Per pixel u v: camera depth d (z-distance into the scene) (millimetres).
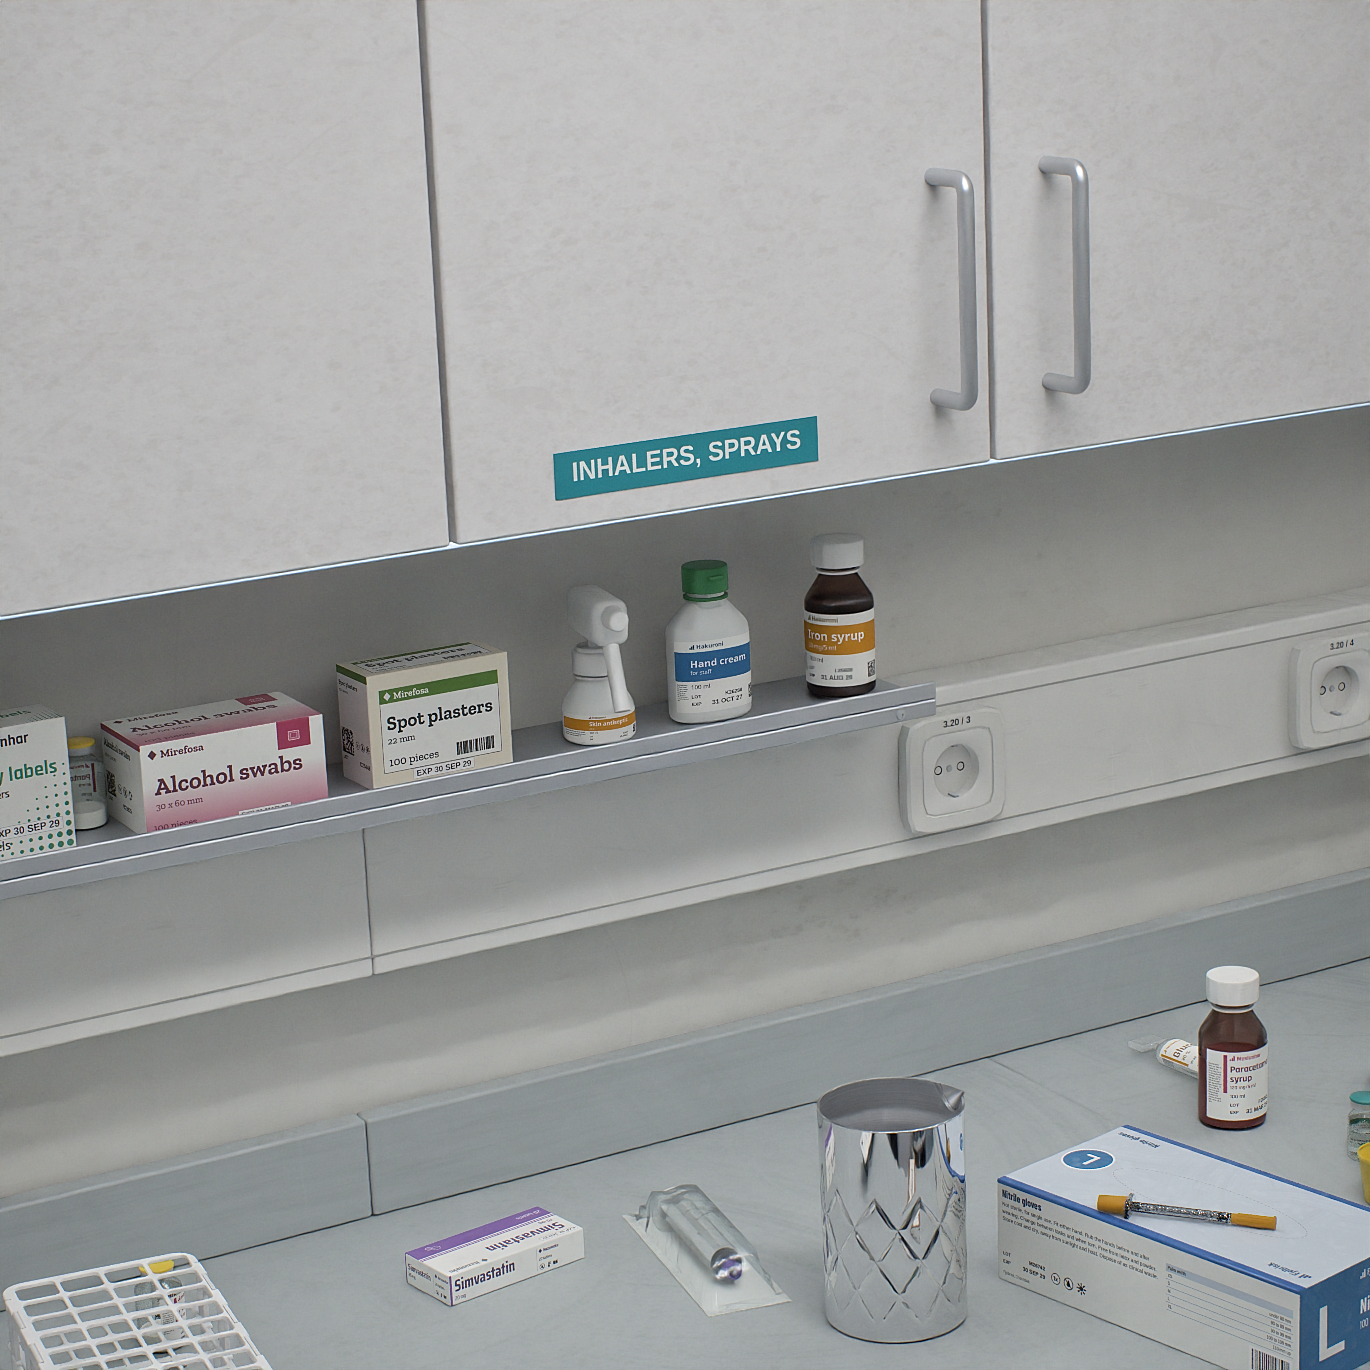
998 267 1944
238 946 2107
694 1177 2275
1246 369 2051
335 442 1755
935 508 2371
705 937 2347
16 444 1668
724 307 1857
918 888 2431
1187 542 2492
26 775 1986
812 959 2397
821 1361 1996
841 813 2320
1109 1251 2018
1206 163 2004
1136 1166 2090
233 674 2125
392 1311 2089
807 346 1889
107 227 1669
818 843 2315
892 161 1893
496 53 1756
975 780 2361
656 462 1855
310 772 2062
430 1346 2038
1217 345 2036
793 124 1856
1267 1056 2315
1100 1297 2032
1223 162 2011
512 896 2200
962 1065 2456
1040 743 2395
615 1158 2313
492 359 1791
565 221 1797
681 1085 2335
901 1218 1992
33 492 1677
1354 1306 1944
